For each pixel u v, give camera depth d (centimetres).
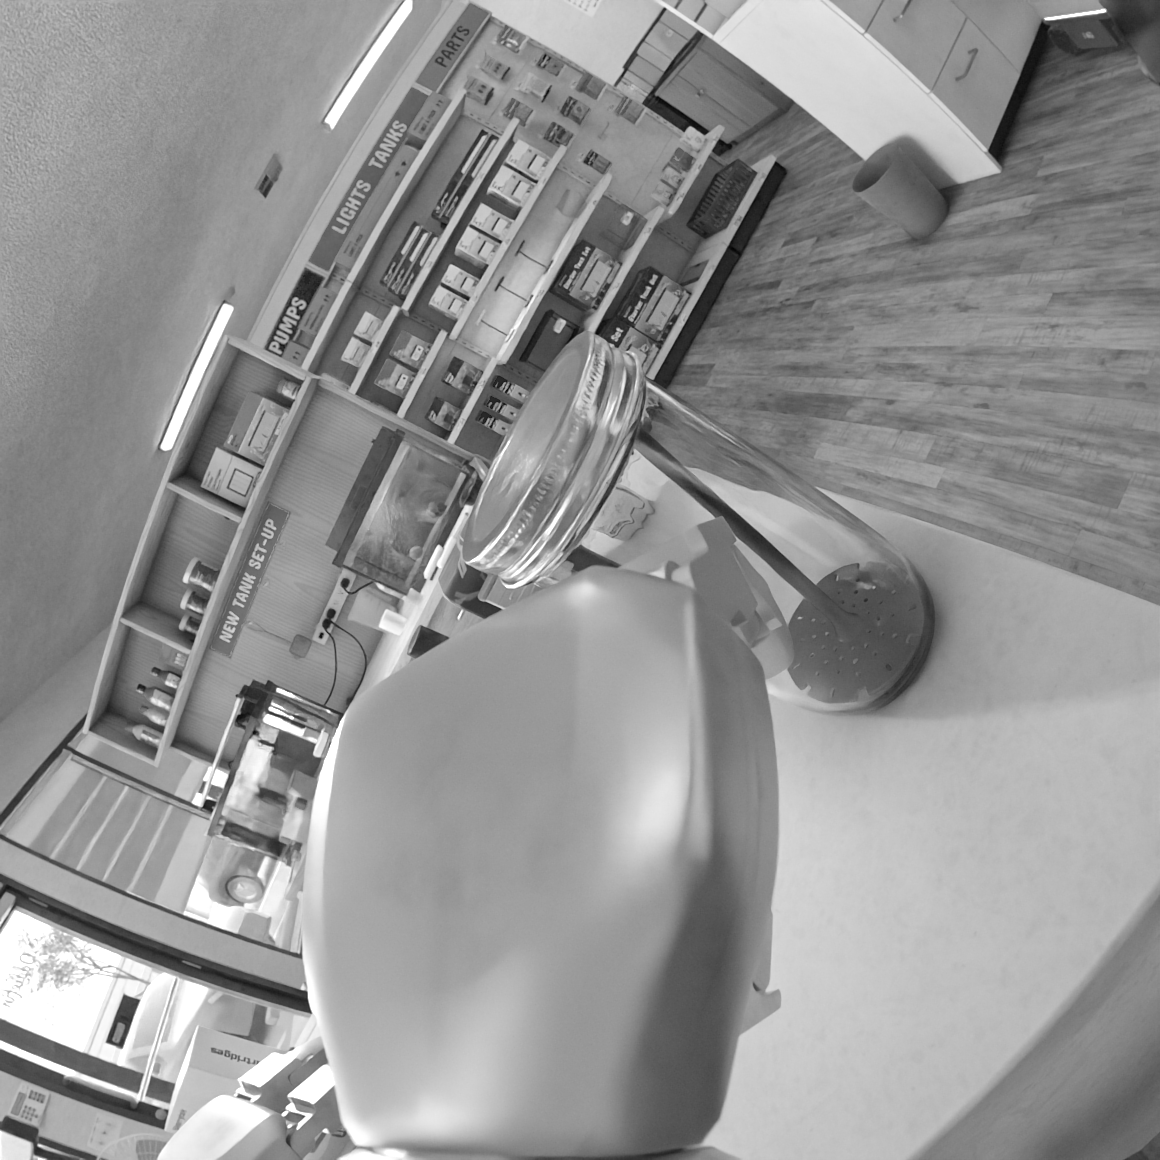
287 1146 26.5
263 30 247.7
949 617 24.2
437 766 9.4
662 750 7.7
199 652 207.8
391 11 379.0
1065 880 15.4
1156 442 92.7
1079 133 130.0
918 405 159.4
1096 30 118.1
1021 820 17.7
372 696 11.9
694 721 7.9
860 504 32.2
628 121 329.4
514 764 8.5
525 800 8.0
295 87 324.5
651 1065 5.9
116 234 239.6
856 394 187.3
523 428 23.6
